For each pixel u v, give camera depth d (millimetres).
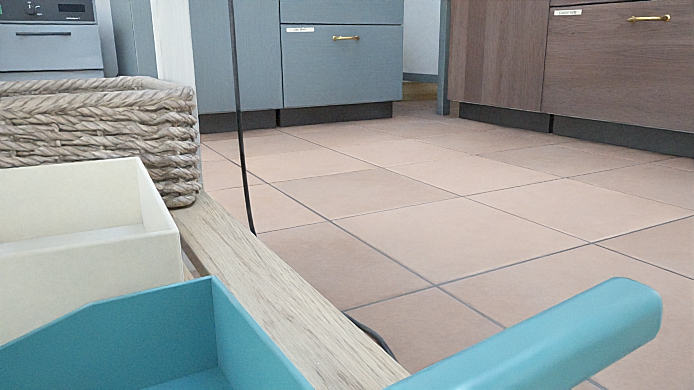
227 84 1961
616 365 561
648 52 1534
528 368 158
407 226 989
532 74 1911
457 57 2245
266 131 2069
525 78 1942
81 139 440
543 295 716
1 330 238
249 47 1968
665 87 1506
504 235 938
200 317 239
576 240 912
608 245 889
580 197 1162
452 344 602
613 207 1091
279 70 2044
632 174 1358
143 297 224
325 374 247
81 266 247
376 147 1735
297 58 2068
